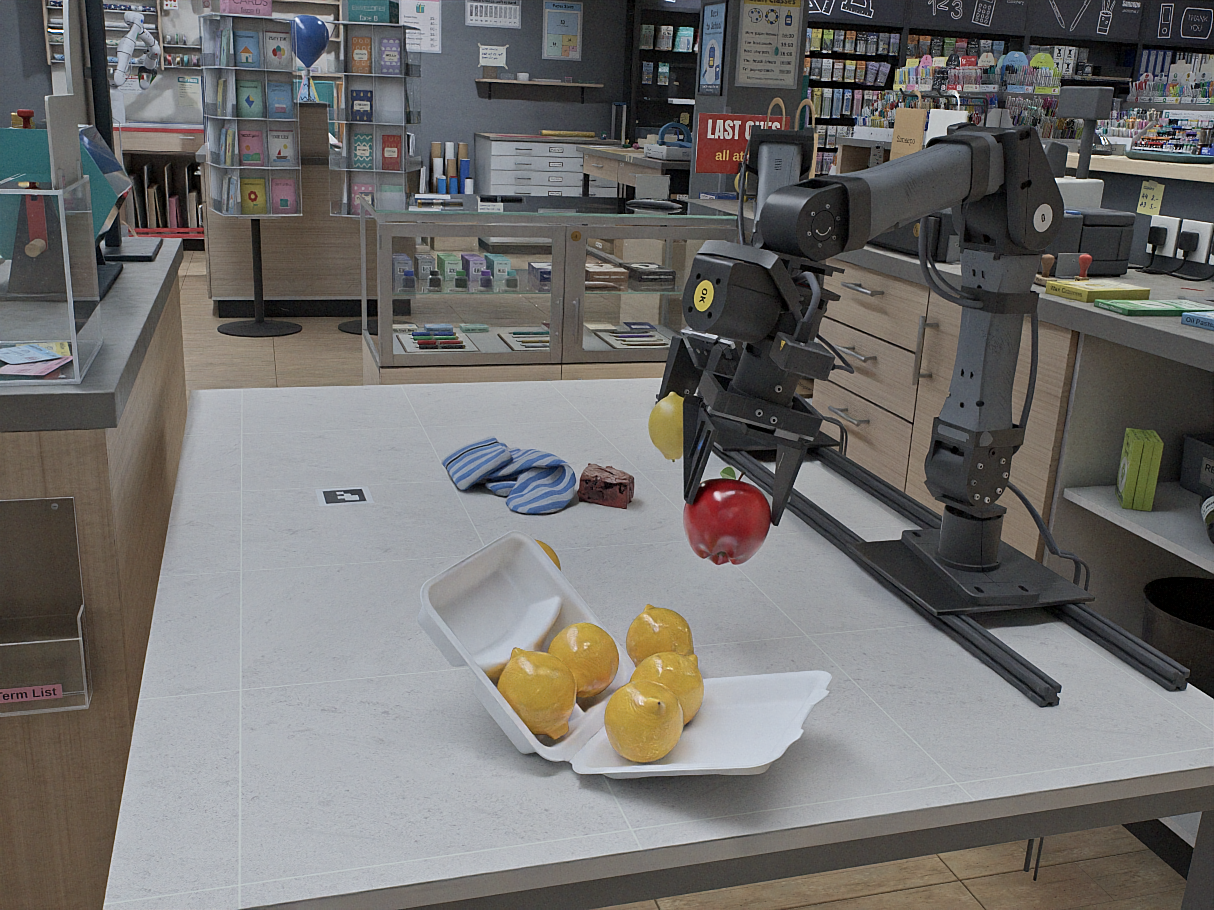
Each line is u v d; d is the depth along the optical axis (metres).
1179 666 1.069
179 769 0.874
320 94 6.971
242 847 0.789
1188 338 1.803
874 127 8.285
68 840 1.340
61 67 8.561
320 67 8.898
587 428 1.826
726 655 1.095
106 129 2.089
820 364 0.963
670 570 1.288
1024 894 1.911
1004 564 1.250
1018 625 1.189
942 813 0.876
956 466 1.192
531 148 8.997
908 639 1.146
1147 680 1.084
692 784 0.886
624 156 6.894
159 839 0.793
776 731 0.893
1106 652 1.138
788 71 5.799
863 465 2.838
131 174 8.702
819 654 1.106
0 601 1.241
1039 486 2.193
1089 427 2.147
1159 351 1.863
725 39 5.733
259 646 1.071
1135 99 9.010
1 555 1.227
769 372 1.025
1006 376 1.169
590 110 9.764
